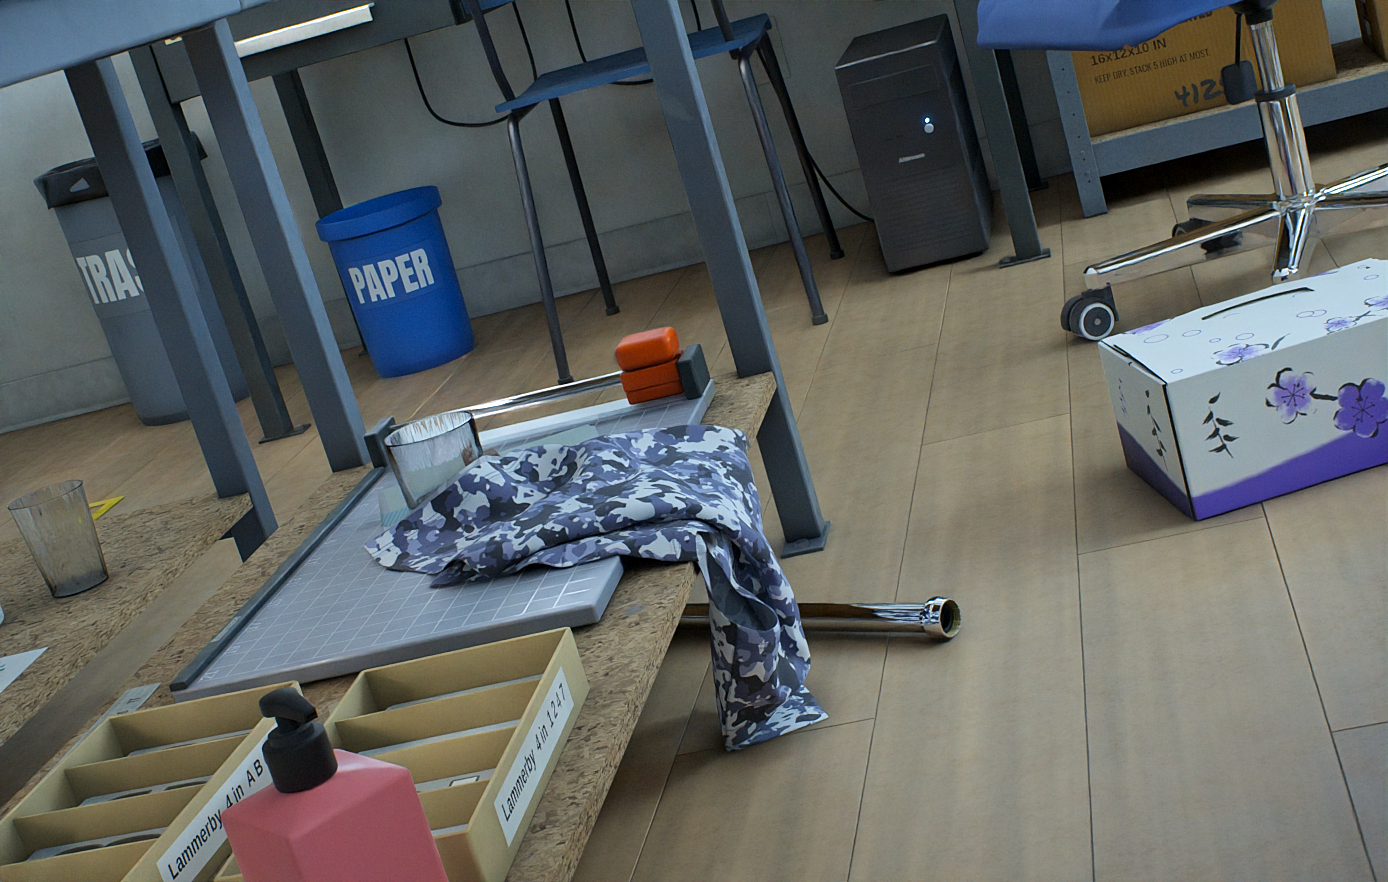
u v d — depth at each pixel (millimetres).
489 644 1470
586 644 1562
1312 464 2006
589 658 1532
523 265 4064
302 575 1881
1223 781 1509
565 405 3192
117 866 1319
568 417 2176
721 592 1775
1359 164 3259
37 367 4294
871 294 3338
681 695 1951
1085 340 2731
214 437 2327
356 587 1799
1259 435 1992
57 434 4163
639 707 1452
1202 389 1975
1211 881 1385
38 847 1416
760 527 1889
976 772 1632
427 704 1407
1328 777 1473
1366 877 1338
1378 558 1808
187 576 2849
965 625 1922
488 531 1832
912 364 2857
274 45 3272
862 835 1584
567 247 4040
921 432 2541
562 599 1614
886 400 2720
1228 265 2894
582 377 3344
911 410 2644
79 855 1322
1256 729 1571
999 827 1536
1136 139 3383
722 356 3214
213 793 1365
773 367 2206
